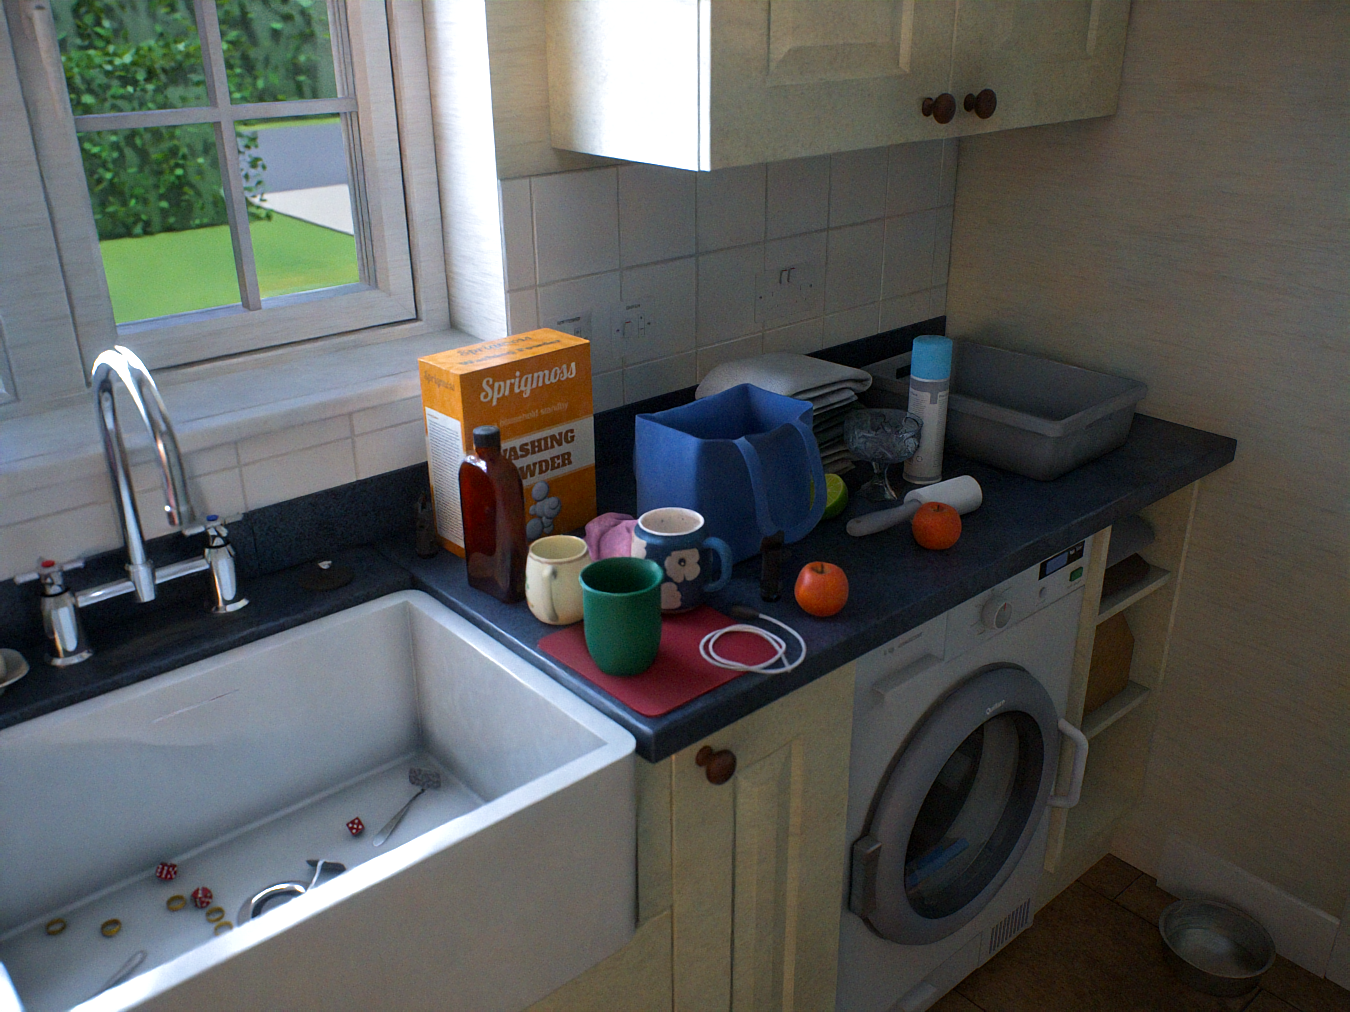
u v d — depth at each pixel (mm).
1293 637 1971
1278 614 1979
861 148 1564
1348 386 1798
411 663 1519
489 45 1516
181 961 939
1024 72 1746
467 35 1541
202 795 1376
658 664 1312
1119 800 2269
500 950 1153
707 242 1855
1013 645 1790
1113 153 1977
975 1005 2032
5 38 1298
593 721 1239
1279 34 1737
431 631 1455
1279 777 2059
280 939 971
